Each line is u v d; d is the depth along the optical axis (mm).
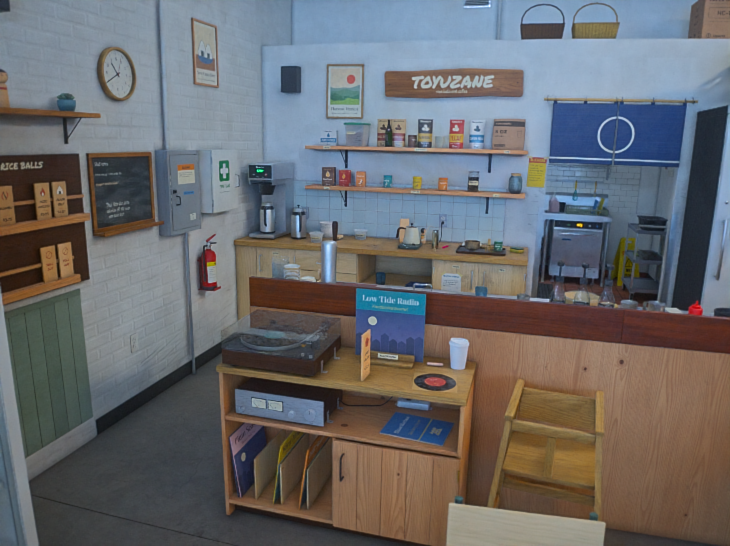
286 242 4719
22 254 2723
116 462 3068
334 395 2580
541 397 2405
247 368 2464
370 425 2488
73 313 3093
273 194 4998
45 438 2957
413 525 2377
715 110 3736
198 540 2479
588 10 4815
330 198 5099
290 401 2464
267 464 2732
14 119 2626
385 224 5015
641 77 4232
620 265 7353
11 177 2624
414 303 2487
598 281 7571
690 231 4134
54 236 2909
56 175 2887
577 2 4825
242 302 4909
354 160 4971
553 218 7218
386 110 4804
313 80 4916
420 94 4673
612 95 4313
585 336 2454
